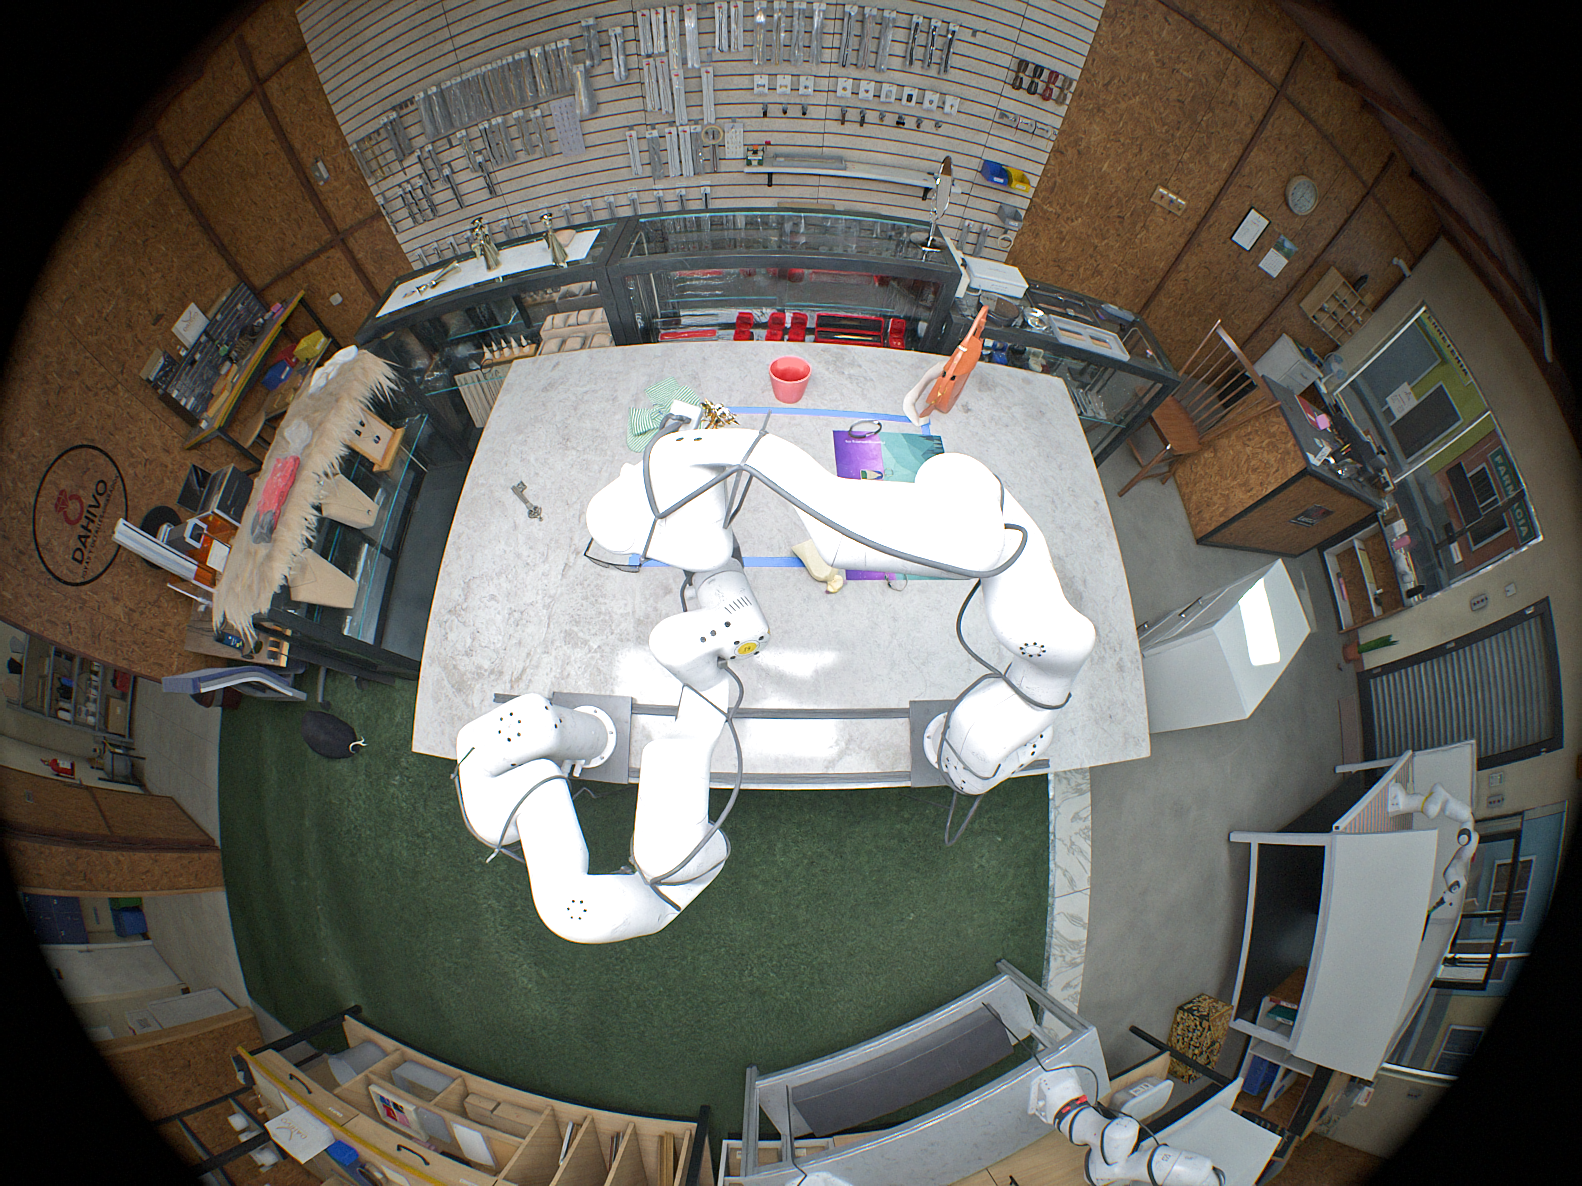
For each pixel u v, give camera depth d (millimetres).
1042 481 1133
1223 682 1102
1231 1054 1053
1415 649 1242
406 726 1629
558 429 1125
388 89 618
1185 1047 1056
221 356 1129
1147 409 1394
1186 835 1589
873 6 742
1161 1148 301
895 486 392
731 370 1200
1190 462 2063
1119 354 1171
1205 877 1510
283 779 1455
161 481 931
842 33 889
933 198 876
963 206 1762
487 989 1295
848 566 415
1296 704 1802
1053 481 1136
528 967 1351
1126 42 552
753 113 1318
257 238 918
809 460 398
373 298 1824
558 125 1203
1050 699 493
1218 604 1358
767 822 1610
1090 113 1034
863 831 1609
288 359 1711
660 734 904
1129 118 967
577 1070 1204
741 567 658
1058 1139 767
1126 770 1697
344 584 1094
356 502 1139
